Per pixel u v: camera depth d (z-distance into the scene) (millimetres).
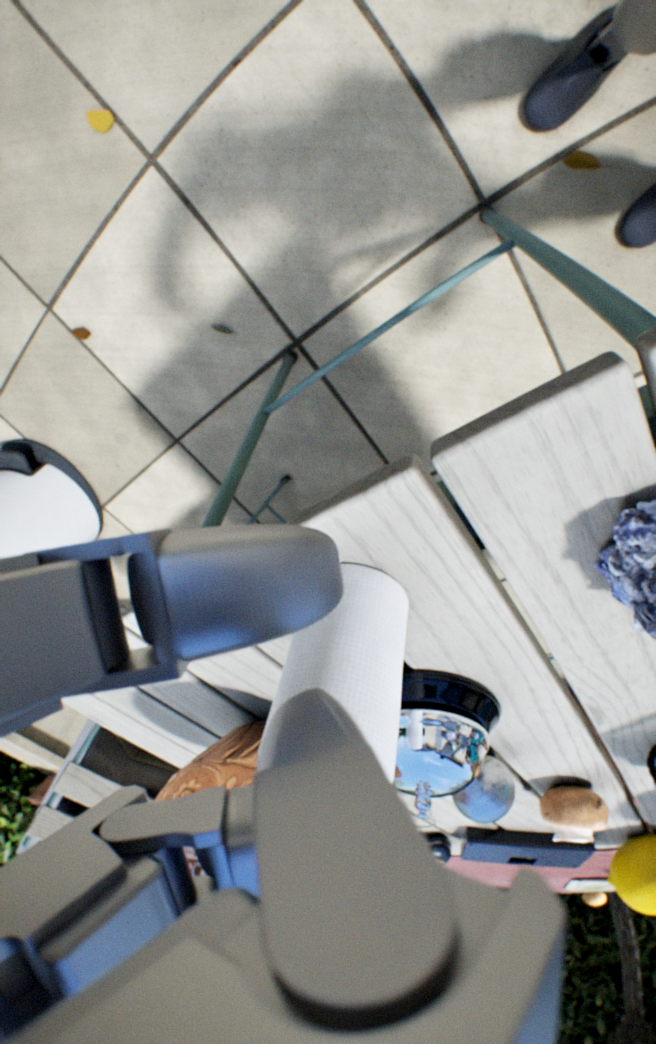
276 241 685
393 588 163
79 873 63
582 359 725
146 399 944
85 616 61
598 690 199
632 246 574
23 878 62
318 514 156
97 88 540
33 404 1003
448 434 134
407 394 837
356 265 692
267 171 612
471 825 395
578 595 158
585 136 504
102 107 562
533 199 577
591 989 1359
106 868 64
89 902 59
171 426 983
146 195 656
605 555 136
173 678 69
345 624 143
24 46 495
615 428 112
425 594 172
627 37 305
